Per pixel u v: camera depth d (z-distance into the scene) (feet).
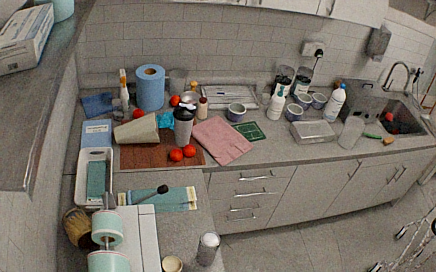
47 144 3.161
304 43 5.396
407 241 7.055
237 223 6.063
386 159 5.670
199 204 3.833
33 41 1.439
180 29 4.800
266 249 6.640
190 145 4.319
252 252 6.543
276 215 6.192
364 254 6.724
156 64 5.186
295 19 5.067
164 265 3.107
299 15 5.017
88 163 3.899
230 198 5.286
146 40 4.802
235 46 5.263
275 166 4.642
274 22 5.045
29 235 2.199
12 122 1.218
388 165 5.894
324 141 5.042
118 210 3.107
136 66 5.118
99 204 3.327
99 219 2.565
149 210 3.179
